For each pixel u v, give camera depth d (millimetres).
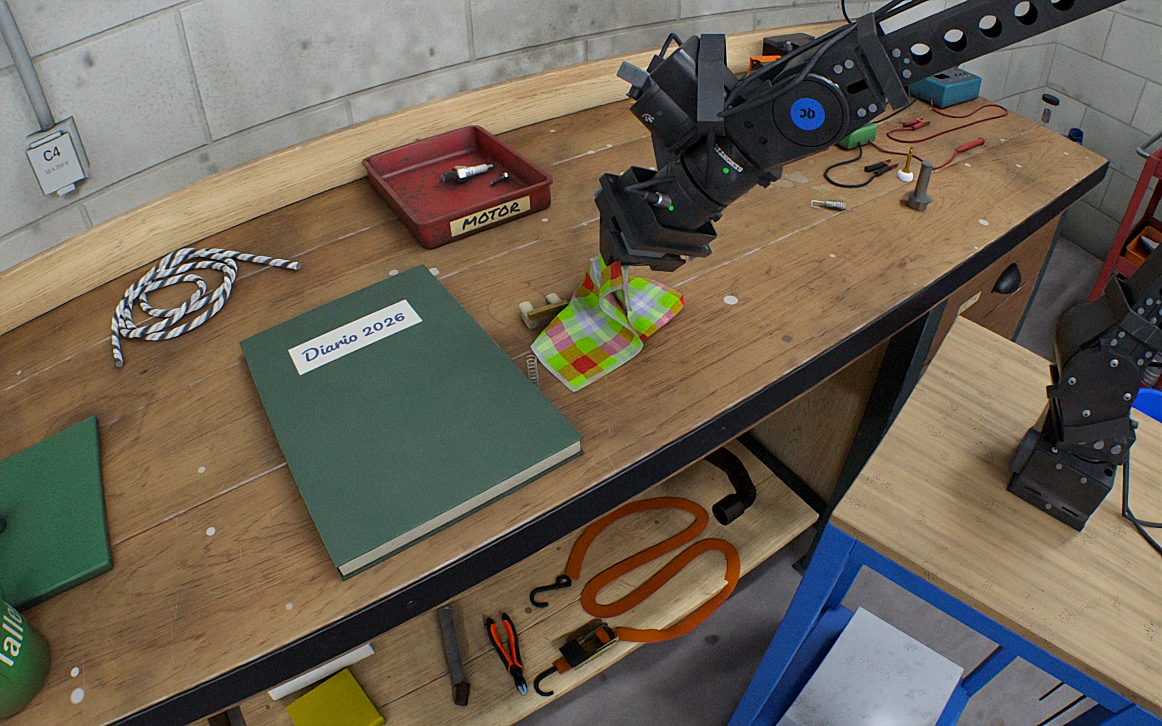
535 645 1094
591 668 1059
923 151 977
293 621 430
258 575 457
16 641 346
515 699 1018
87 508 480
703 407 579
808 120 421
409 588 455
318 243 802
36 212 668
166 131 734
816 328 653
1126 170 2047
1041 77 2147
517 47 970
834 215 820
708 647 1274
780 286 706
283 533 487
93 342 674
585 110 1087
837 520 547
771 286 707
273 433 566
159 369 634
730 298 692
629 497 558
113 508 496
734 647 1270
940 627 1252
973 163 953
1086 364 430
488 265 749
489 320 676
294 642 418
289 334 637
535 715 1177
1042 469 506
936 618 1270
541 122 1053
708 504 1307
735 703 1178
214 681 389
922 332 899
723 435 594
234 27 713
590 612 1136
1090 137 2132
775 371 609
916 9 1462
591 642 1094
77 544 451
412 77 904
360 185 915
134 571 450
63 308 732
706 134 457
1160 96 1811
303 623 429
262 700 992
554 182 893
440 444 528
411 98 922
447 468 510
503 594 1171
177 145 754
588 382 604
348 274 747
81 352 661
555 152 964
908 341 928
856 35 404
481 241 787
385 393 572
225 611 432
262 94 789
